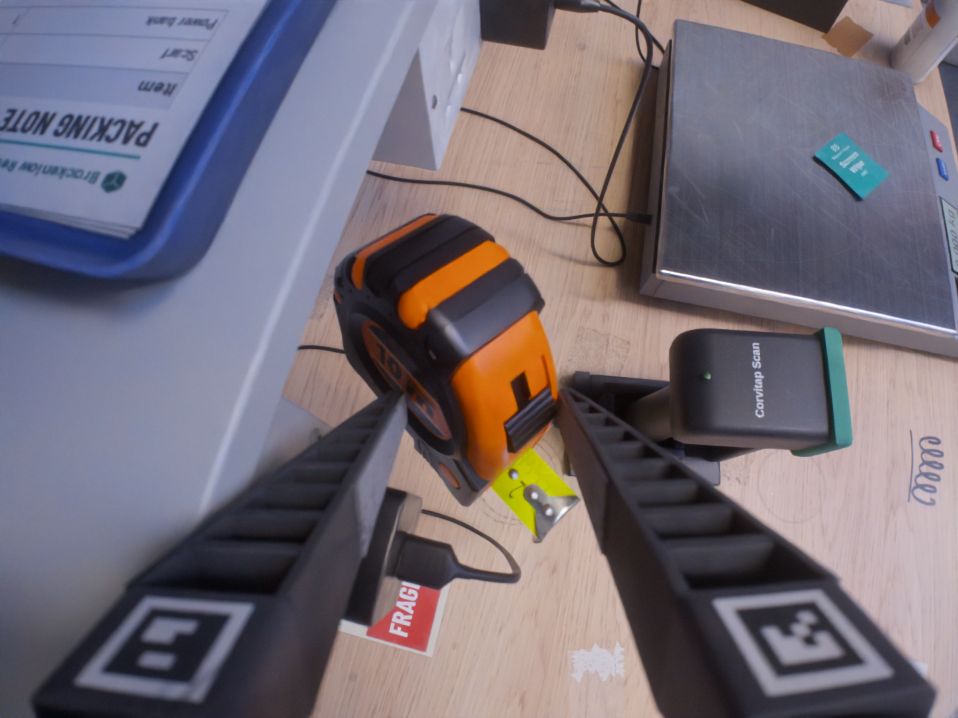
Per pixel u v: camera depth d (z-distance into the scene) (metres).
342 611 0.099
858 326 0.450
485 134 0.565
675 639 0.072
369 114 0.139
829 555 0.414
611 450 0.132
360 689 0.384
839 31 0.630
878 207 0.445
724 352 0.295
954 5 0.494
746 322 0.487
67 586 0.094
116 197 0.119
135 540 0.098
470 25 0.250
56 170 0.122
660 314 0.491
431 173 0.547
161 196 0.121
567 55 0.606
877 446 0.445
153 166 0.121
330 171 0.128
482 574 0.171
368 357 0.196
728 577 0.086
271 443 0.139
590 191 0.538
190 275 0.118
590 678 0.386
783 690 0.054
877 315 0.409
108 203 0.118
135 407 0.107
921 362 0.472
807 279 0.420
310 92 0.137
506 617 0.403
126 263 0.085
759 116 0.480
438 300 0.148
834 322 0.453
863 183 0.450
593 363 0.475
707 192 0.449
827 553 0.414
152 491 0.101
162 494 0.101
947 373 0.467
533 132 0.565
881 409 0.456
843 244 0.432
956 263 0.460
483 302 0.153
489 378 0.155
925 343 0.449
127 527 0.099
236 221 0.123
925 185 0.455
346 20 0.147
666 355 0.477
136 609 0.067
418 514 0.191
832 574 0.074
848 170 0.454
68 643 0.090
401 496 0.157
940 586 0.400
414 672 0.389
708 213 0.442
